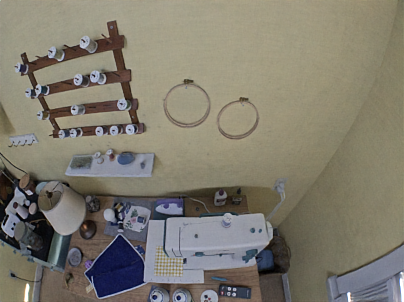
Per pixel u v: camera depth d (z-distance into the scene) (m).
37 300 0.936
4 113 0.517
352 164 0.671
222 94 0.571
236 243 0.565
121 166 0.704
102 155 0.740
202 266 0.696
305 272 0.986
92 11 0.354
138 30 0.413
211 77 0.527
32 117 0.564
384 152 0.478
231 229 0.597
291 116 0.638
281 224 1.436
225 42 0.451
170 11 0.387
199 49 0.464
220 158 0.795
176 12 0.390
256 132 0.693
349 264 0.608
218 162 0.814
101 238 0.818
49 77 0.463
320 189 0.927
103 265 0.727
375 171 0.527
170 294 0.676
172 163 0.807
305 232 1.055
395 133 0.417
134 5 0.365
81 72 0.475
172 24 0.411
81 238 0.804
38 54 0.396
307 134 0.707
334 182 0.803
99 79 0.452
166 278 0.659
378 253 0.444
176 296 0.579
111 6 0.356
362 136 0.603
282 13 0.386
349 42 0.414
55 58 0.384
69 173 0.672
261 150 0.768
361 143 0.611
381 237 0.448
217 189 0.979
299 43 0.443
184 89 0.553
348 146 0.699
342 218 0.717
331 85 0.535
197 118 0.637
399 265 0.302
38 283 1.047
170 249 0.554
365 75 0.488
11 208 0.723
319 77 0.517
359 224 0.594
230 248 0.563
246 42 0.451
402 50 0.309
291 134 0.705
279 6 0.374
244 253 0.636
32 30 0.334
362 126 0.600
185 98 0.577
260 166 0.849
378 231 0.472
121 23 0.393
